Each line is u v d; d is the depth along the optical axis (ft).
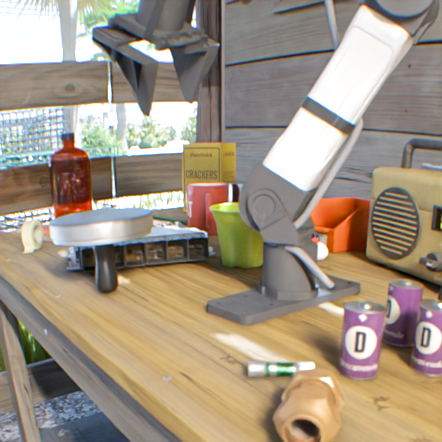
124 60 1.764
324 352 1.596
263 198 1.756
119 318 1.858
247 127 4.773
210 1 4.173
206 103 4.740
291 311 1.905
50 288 2.228
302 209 1.885
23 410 4.111
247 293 2.001
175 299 2.047
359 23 1.390
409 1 1.280
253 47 3.958
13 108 4.261
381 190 2.369
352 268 2.523
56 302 2.044
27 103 4.314
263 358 1.551
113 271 2.076
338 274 2.412
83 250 2.409
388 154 3.317
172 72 4.984
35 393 5.707
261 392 1.363
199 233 2.567
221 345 1.635
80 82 4.506
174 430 1.304
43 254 2.868
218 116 4.748
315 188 1.867
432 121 2.948
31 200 4.788
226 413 1.268
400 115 3.119
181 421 1.254
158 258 2.555
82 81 4.512
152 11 1.590
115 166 5.147
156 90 4.988
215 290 2.153
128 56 1.672
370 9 1.354
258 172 1.734
